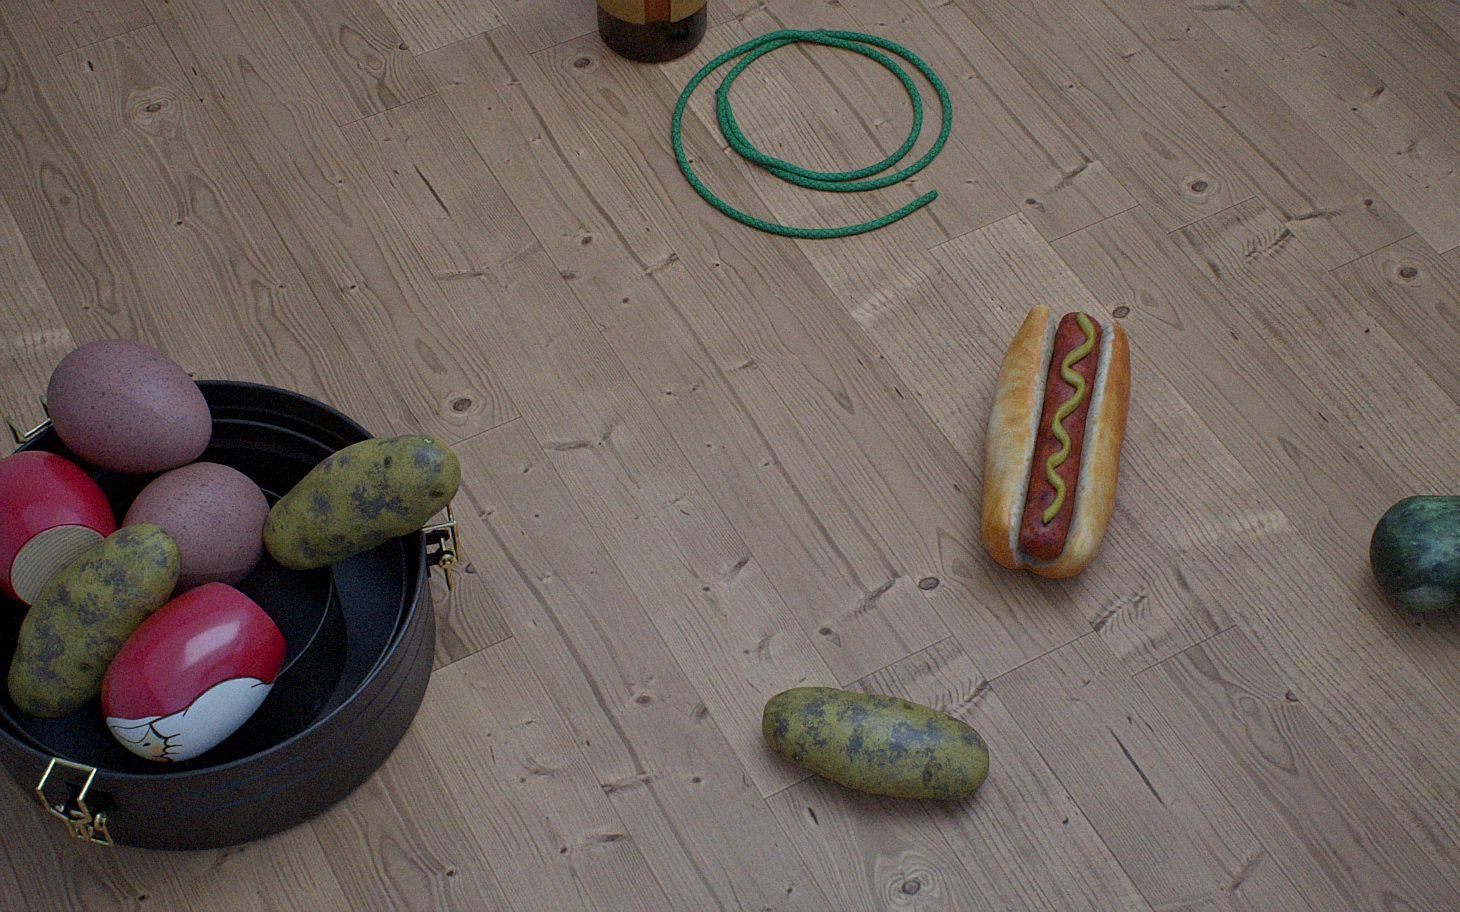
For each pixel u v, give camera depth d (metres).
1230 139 1.205
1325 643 1.004
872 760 0.931
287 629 1.000
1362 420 1.085
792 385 1.094
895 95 1.223
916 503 1.050
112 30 1.247
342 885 0.924
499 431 1.073
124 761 0.957
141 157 1.185
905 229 1.160
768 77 1.230
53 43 1.240
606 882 0.926
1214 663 0.997
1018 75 1.234
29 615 0.895
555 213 1.164
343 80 1.224
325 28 1.250
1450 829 0.947
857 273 1.140
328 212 1.162
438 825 0.941
